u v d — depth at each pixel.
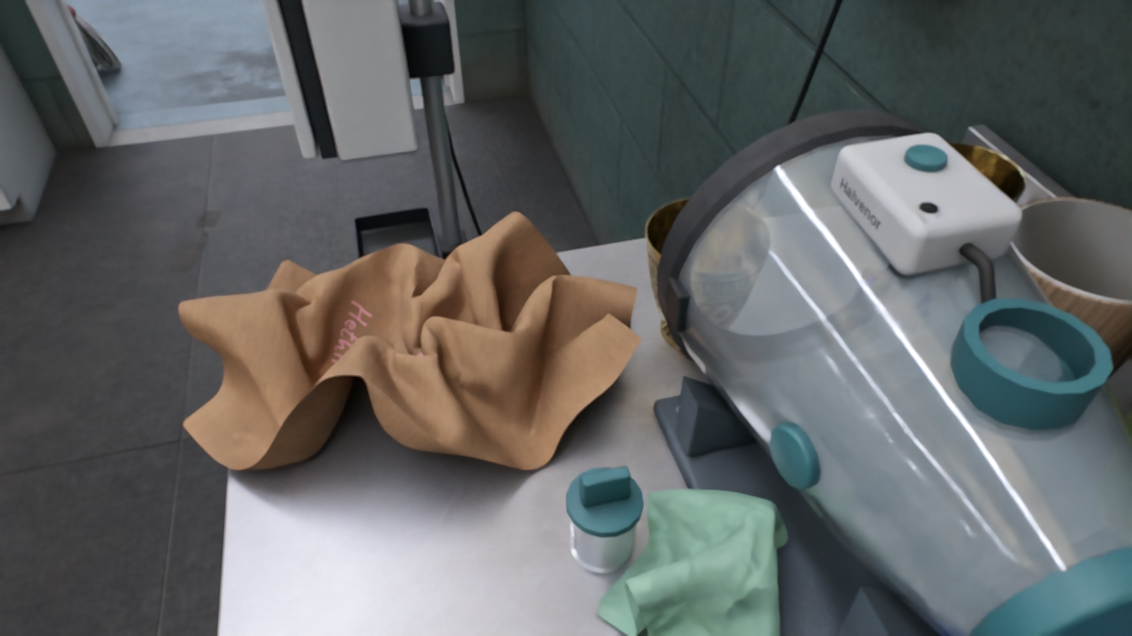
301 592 0.444
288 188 2.314
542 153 2.442
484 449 0.474
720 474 0.484
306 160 2.420
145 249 2.114
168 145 2.482
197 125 2.577
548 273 0.567
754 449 0.497
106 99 2.519
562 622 0.431
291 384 0.504
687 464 0.490
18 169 2.180
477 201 2.263
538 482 0.495
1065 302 0.457
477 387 0.502
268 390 0.501
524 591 0.443
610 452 0.511
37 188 2.273
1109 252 0.520
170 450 1.641
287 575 0.452
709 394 0.475
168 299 1.972
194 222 2.198
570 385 0.524
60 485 1.583
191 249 2.113
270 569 0.455
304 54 0.870
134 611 1.394
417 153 2.446
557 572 0.452
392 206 2.248
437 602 0.439
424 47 0.968
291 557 0.460
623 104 1.672
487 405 0.511
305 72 0.883
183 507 1.543
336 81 0.898
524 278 0.565
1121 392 0.545
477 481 0.496
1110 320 0.453
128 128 2.564
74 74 2.329
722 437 0.487
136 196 2.287
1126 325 0.455
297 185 2.325
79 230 2.174
